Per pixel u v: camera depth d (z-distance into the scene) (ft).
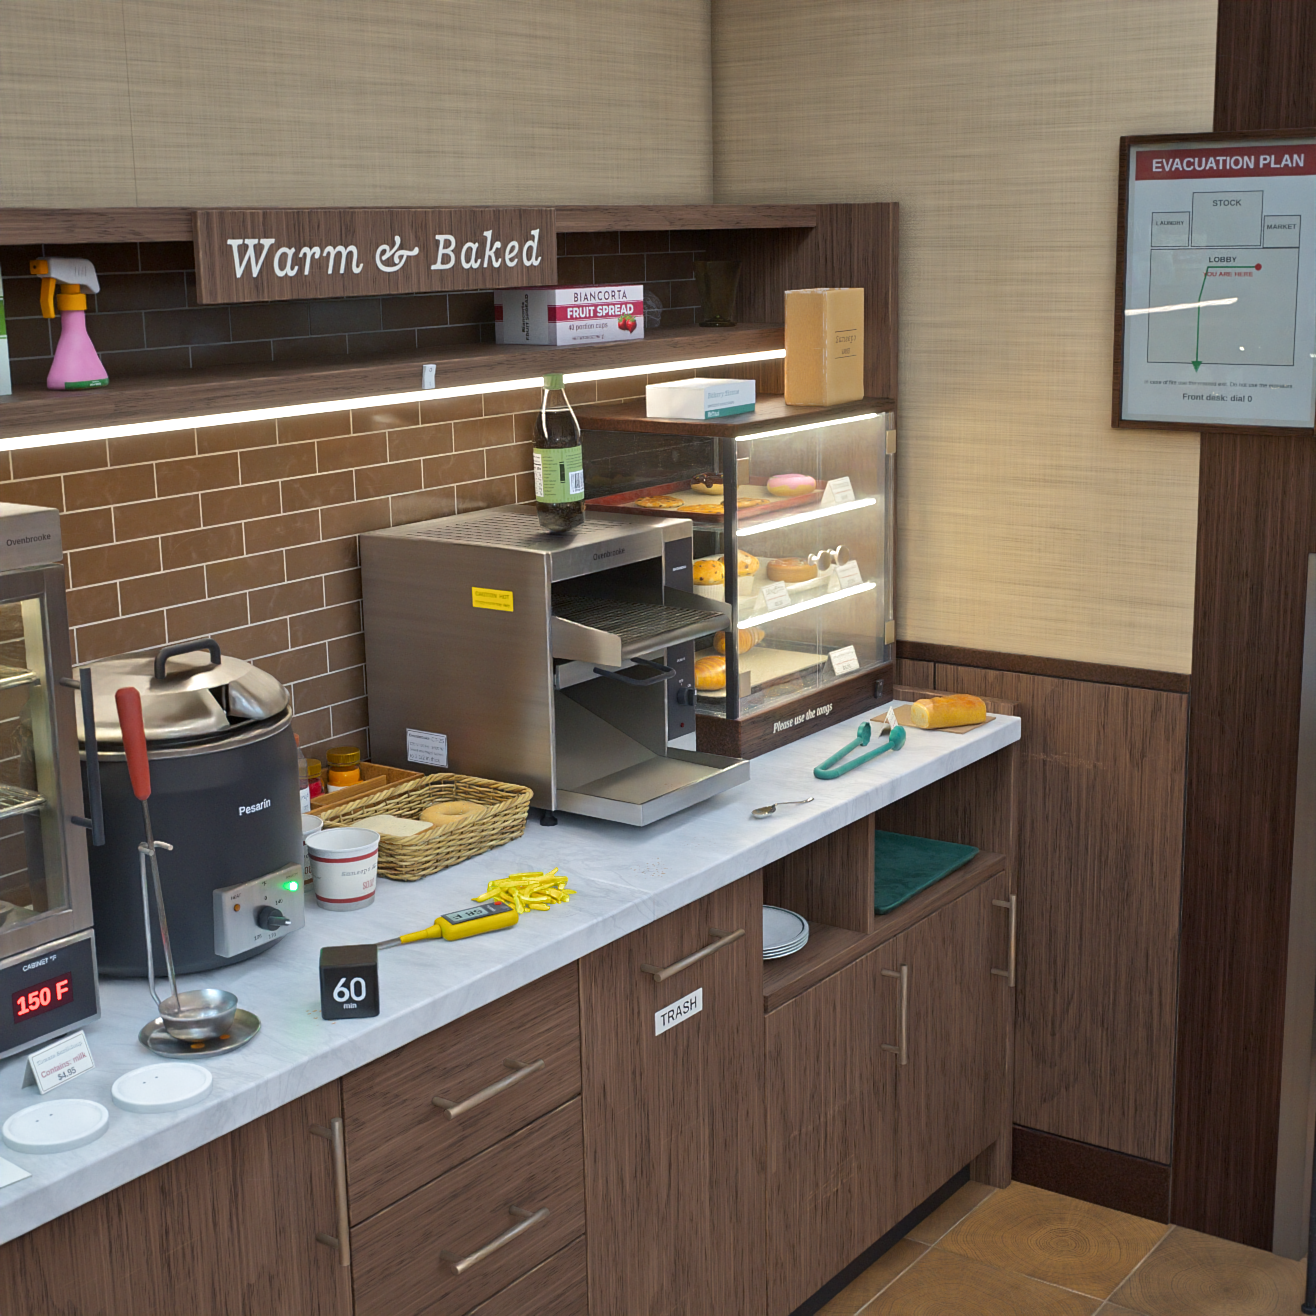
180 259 8.632
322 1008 7.054
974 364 11.143
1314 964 10.601
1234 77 10.000
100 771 7.200
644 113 11.317
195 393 7.782
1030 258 10.828
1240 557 10.438
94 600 8.455
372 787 9.540
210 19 8.689
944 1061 11.047
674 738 9.958
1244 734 10.604
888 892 10.771
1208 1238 11.239
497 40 10.231
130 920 7.297
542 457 9.329
